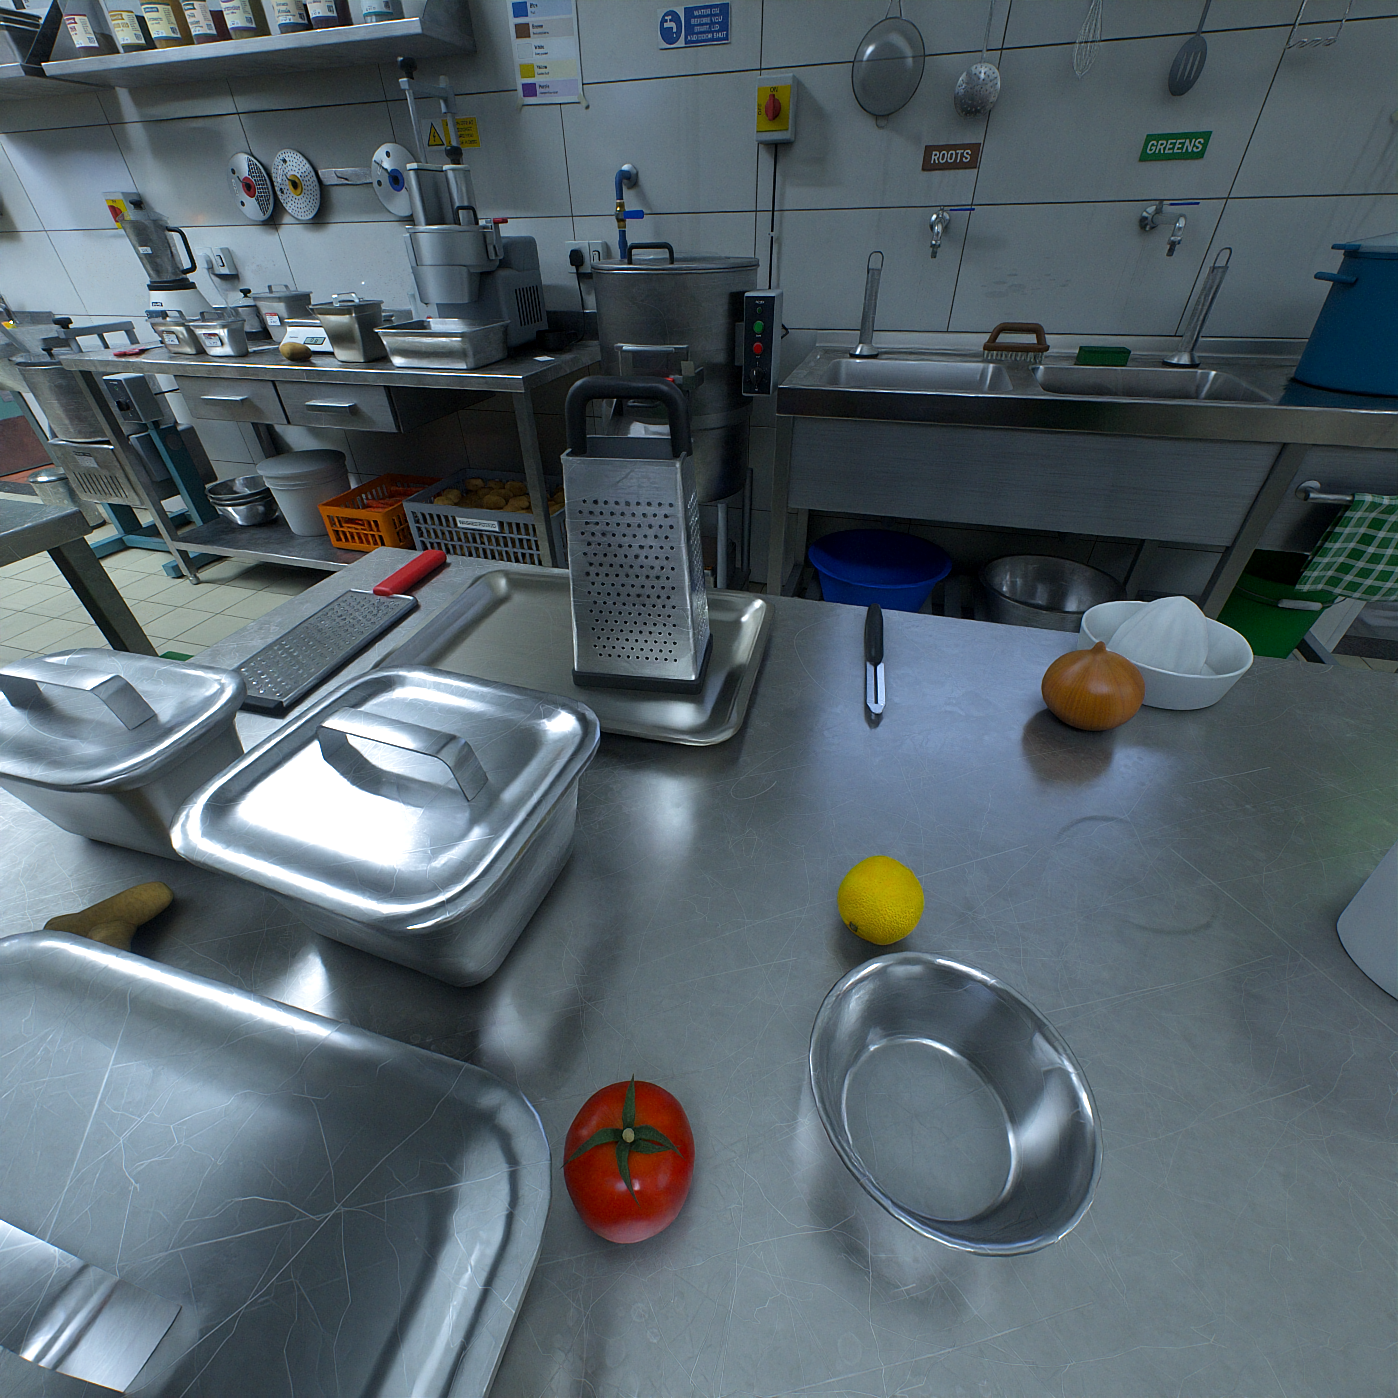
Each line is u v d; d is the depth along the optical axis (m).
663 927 0.364
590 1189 0.235
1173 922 0.361
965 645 0.597
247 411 2.062
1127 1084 0.294
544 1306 0.238
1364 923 0.334
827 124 1.715
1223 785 0.446
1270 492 1.371
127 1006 0.231
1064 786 0.448
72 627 2.403
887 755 0.477
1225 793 0.440
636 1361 0.226
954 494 1.576
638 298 1.597
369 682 0.389
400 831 0.296
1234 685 0.539
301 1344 0.160
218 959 0.354
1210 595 1.525
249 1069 0.213
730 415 1.799
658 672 0.533
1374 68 1.397
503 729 0.355
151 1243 0.177
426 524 2.255
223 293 2.539
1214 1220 0.254
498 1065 0.306
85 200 2.483
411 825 0.299
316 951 0.356
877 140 1.704
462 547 2.287
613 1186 0.233
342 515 2.335
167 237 2.189
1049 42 1.514
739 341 1.688
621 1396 0.219
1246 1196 0.260
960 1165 0.268
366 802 0.312
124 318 2.748
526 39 1.796
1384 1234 0.250
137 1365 0.157
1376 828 0.412
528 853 0.325
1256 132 1.500
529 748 0.342
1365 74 1.405
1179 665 0.513
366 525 2.331
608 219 1.995
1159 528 1.486
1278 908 0.367
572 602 0.510
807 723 0.509
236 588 2.640
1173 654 0.512
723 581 2.046
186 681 0.398
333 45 1.738
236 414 2.082
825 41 1.624
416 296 1.974
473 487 2.469
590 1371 0.224
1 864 0.410
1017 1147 0.270
